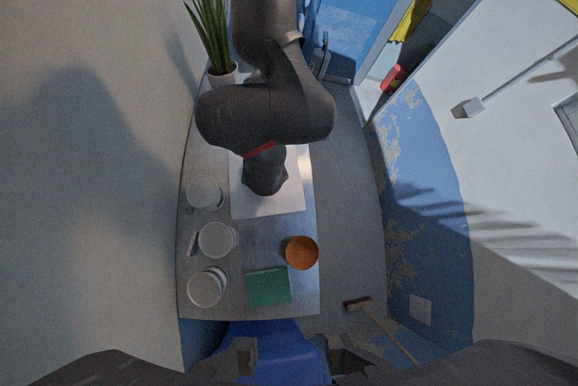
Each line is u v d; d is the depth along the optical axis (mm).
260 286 470
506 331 353
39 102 103
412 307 999
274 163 345
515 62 293
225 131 211
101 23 151
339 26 1146
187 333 498
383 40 1224
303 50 1462
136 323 274
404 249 1180
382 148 1443
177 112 509
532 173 328
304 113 207
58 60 110
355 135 1711
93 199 211
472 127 584
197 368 51
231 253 517
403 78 1655
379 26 1064
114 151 257
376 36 1173
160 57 351
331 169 1575
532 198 333
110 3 149
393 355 768
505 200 452
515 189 404
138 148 332
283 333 625
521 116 336
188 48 501
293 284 511
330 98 212
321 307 1273
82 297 166
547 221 275
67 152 157
